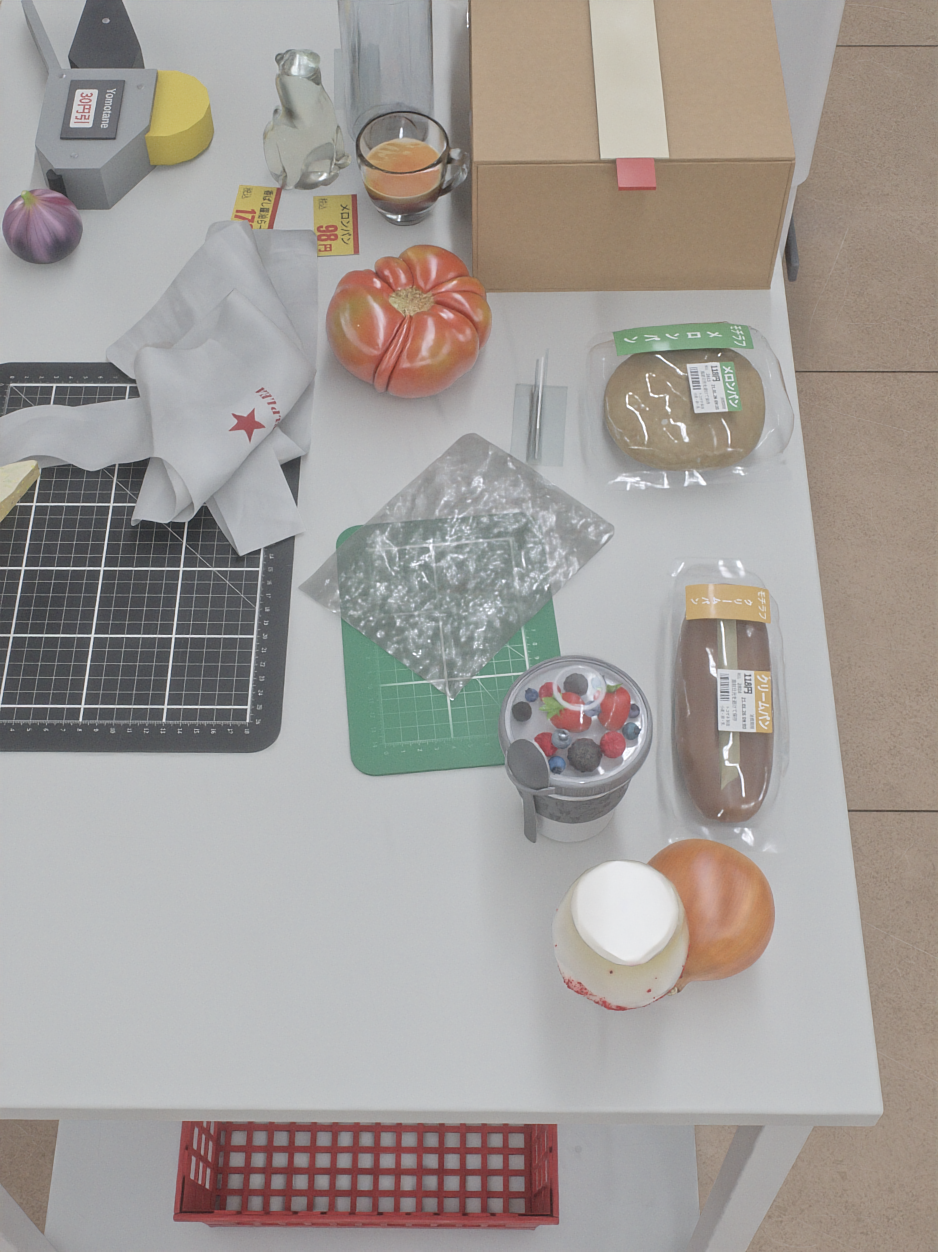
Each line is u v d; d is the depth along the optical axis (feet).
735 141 3.765
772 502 3.746
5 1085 3.084
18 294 4.085
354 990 3.172
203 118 4.242
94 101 4.232
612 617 3.594
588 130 3.787
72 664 3.534
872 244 7.514
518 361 3.963
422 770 3.400
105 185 4.169
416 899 3.265
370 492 3.770
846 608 6.525
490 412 3.884
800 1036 3.119
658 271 4.020
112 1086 3.081
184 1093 3.074
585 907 2.814
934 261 7.458
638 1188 4.818
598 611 3.602
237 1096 3.070
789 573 3.648
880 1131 5.486
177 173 4.294
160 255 4.147
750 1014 3.141
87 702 3.486
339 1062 3.101
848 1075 3.080
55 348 3.995
